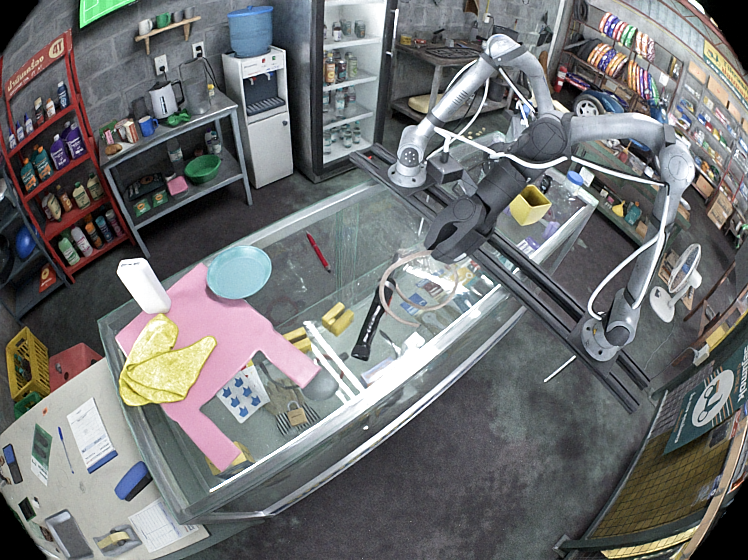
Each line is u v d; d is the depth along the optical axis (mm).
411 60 2852
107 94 1415
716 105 2581
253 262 758
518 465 1341
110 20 1057
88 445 584
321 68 1716
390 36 1814
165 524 521
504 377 1626
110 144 1416
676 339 1794
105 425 641
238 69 1630
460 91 696
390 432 1296
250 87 1867
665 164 337
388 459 1358
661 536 457
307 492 1139
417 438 1424
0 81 523
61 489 469
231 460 500
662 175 355
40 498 397
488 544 1103
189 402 553
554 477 1290
